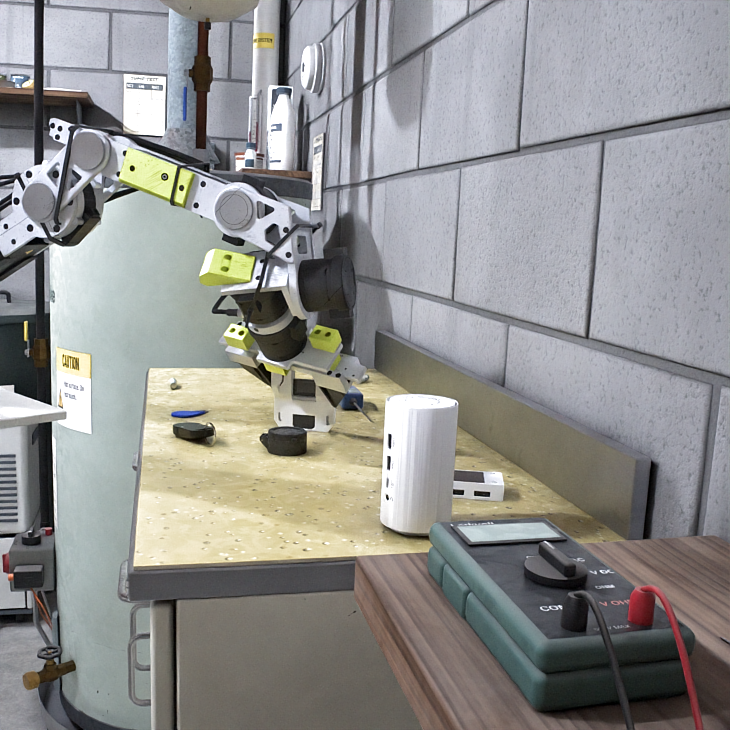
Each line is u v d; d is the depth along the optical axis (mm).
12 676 2007
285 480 853
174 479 839
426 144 1336
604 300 796
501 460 965
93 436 1629
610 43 782
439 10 1273
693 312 661
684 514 671
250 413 1154
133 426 1600
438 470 696
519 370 989
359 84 1793
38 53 1857
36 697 1923
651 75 716
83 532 1678
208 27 1479
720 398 629
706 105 642
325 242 2153
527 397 966
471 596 458
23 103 2721
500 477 838
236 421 1103
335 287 866
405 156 1452
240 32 2858
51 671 1709
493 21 1065
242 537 691
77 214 931
